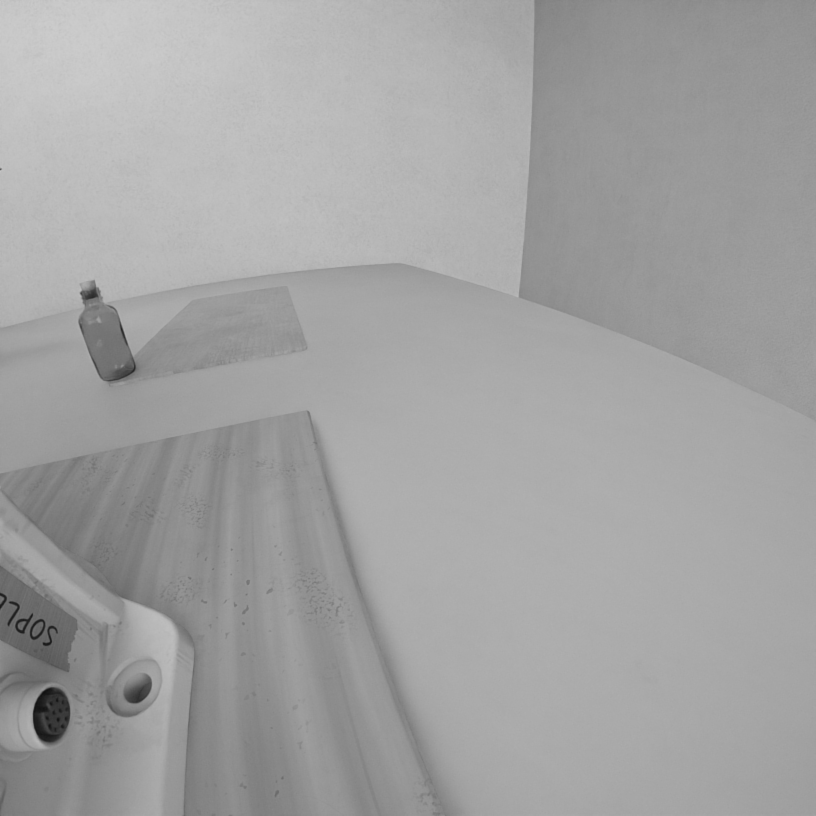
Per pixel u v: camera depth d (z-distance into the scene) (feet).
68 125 1.872
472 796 0.202
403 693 0.284
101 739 0.165
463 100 3.038
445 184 3.455
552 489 0.543
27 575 0.176
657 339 2.743
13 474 0.469
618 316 3.096
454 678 0.297
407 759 0.205
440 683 0.293
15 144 1.726
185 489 0.475
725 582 0.356
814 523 0.411
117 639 0.239
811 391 1.630
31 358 1.258
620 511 0.490
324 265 3.432
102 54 1.706
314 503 0.462
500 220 3.894
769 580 0.344
